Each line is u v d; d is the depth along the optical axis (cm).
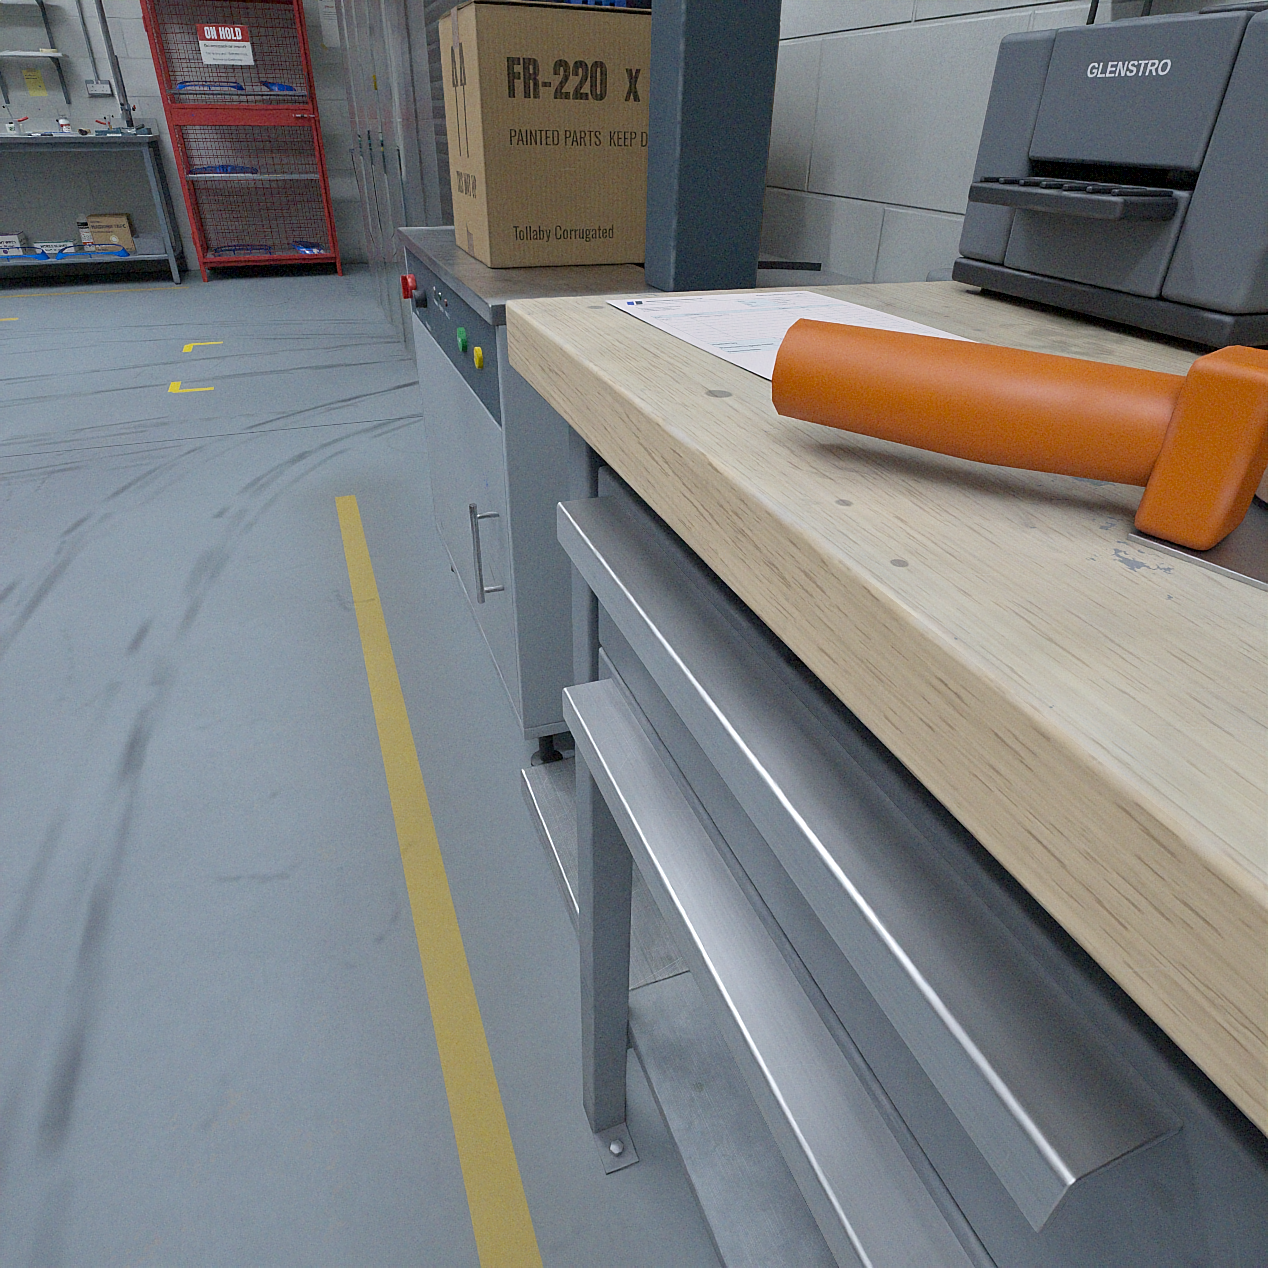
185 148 573.4
